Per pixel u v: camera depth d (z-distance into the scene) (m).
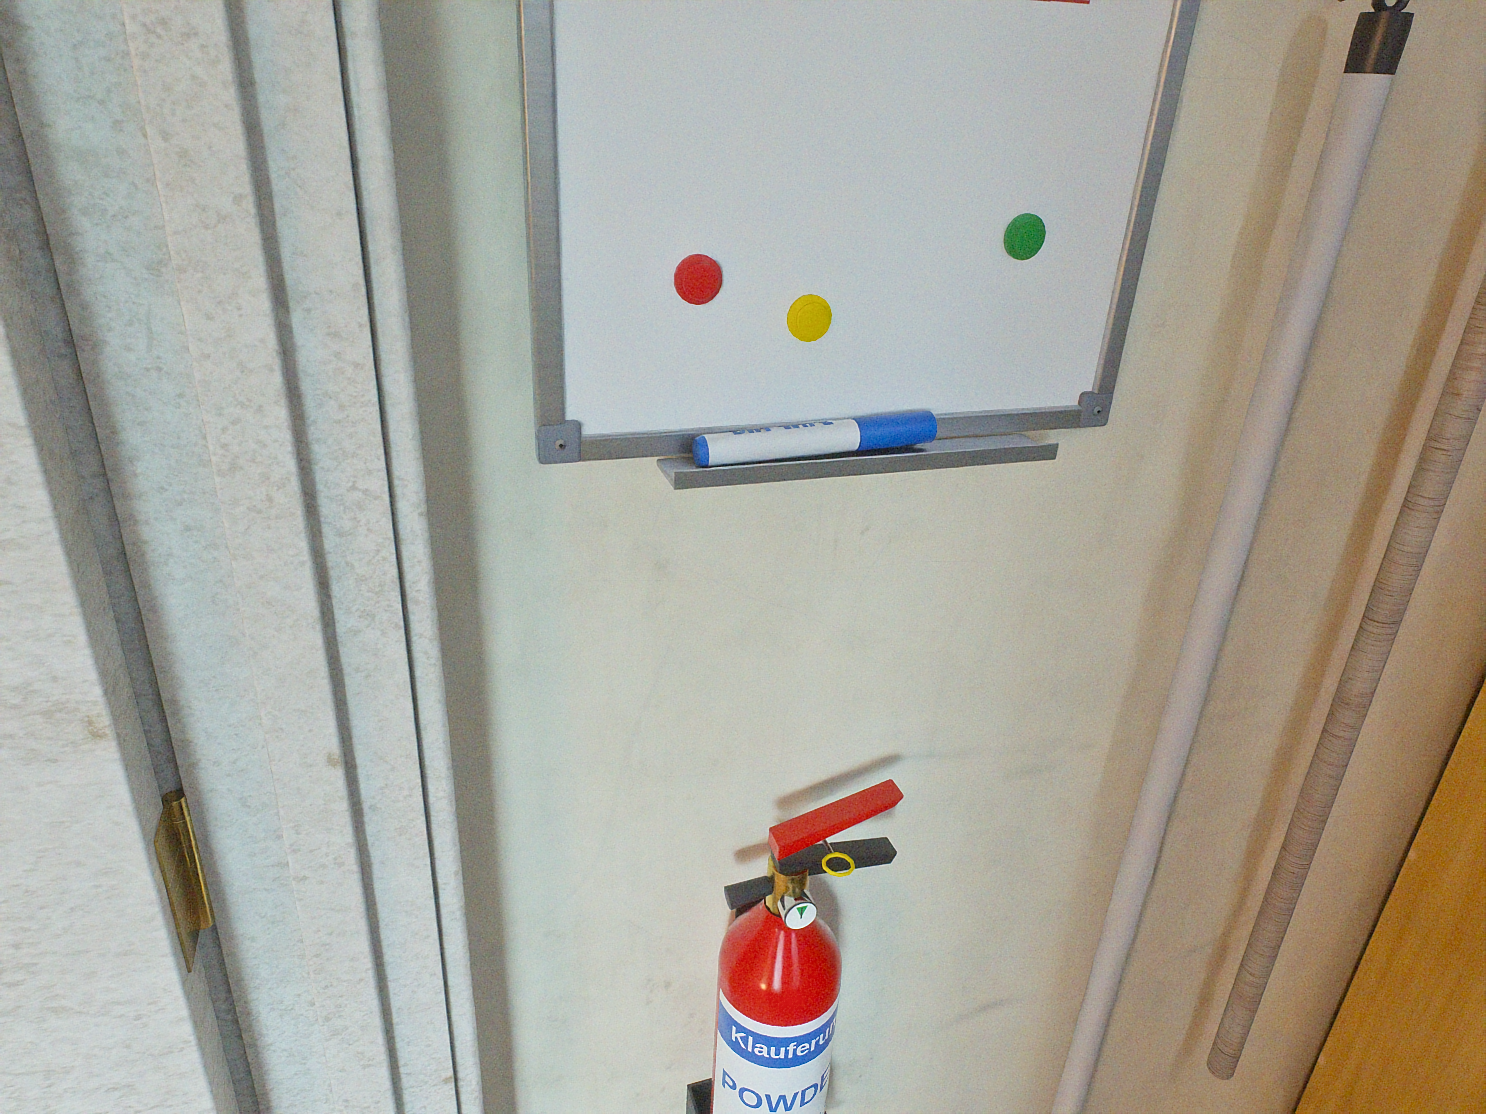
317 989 0.500
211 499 0.394
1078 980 0.864
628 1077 0.729
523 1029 0.673
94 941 0.417
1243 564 0.643
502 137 0.436
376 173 0.370
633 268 0.471
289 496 0.392
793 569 0.584
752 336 0.505
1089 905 0.822
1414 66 0.573
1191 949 0.901
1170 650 0.720
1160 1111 1.013
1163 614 0.702
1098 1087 0.953
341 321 0.382
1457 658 0.840
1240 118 0.551
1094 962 0.811
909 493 0.587
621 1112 0.743
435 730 0.479
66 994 0.423
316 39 0.341
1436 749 0.889
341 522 0.415
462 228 0.447
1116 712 0.730
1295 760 0.828
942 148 0.495
